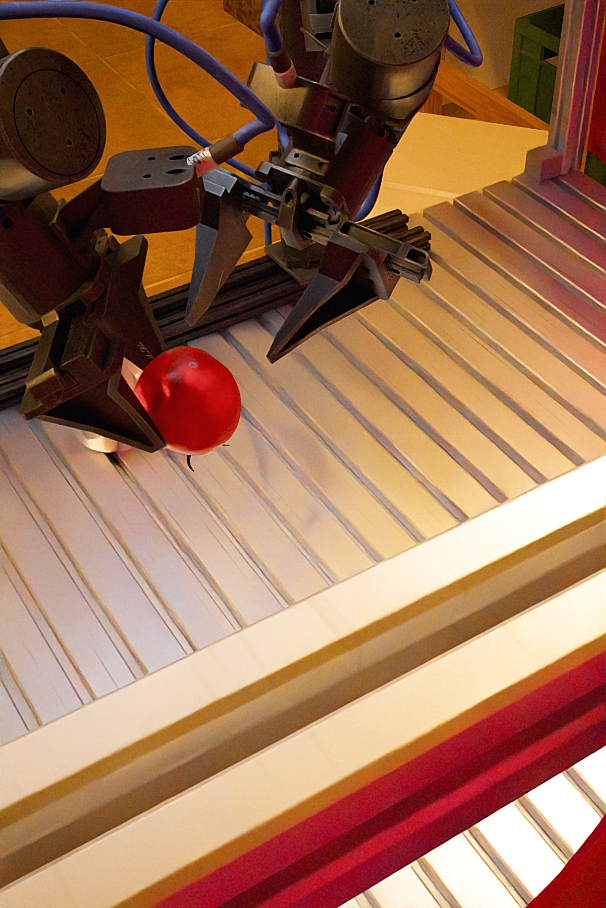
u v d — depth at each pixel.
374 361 1.100
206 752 0.162
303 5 0.756
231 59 3.495
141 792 0.157
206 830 0.146
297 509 0.963
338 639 0.167
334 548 0.932
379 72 0.668
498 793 0.175
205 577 0.925
